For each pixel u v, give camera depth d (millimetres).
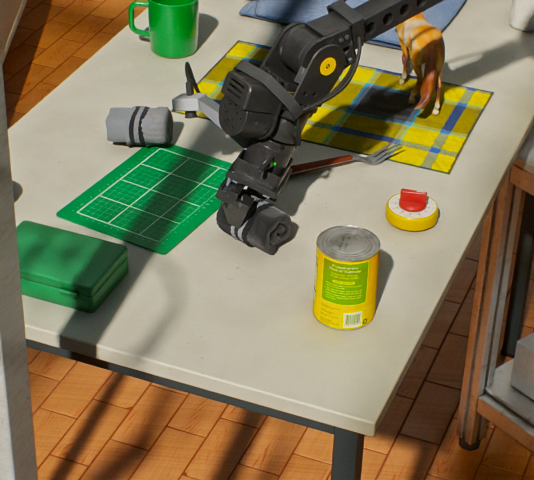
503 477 2597
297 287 1775
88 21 4138
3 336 1397
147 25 2385
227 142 2068
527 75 2271
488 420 2727
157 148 2043
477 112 2162
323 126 2112
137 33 2296
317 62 1724
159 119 2002
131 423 2692
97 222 1879
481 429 2632
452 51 2335
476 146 2078
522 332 2960
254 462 2612
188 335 1688
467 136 2099
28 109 3692
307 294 1763
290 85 1736
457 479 2590
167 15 2237
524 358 2525
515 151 2073
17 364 1440
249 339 1685
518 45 2360
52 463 2595
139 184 1961
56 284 1712
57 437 2654
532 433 2490
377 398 1602
